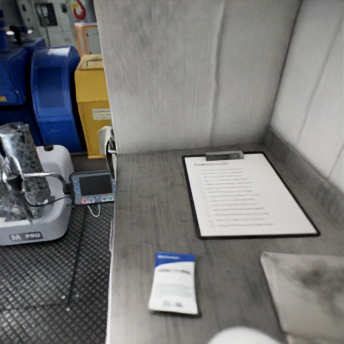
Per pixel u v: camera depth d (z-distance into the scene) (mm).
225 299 424
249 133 805
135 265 483
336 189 542
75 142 2497
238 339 248
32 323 1322
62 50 2436
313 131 605
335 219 544
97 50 5659
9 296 1446
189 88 715
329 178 568
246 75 706
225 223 547
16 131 1374
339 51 525
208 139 807
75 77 2319
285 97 704
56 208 1706
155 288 428
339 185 542
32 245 1721
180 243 517
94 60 2398
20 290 1470
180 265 455
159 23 625
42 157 1882
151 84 702
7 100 2216
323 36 563
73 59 2576
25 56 2342
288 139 704
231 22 634
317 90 583
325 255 480
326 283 422
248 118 776
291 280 428
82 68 2380
